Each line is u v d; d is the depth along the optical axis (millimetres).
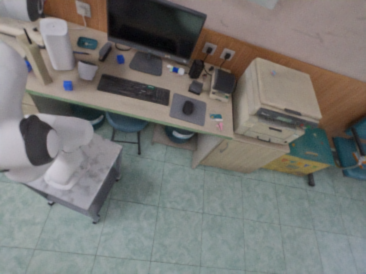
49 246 1402
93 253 1451
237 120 1453
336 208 2207
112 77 1240
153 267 1511
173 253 1588
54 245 1412
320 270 1845
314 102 1320
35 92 1093
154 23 1129
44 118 734
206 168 2001
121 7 1070
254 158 1720
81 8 1257
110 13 1104
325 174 2386
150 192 1753
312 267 1838
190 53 1278
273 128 1358
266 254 1779
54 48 1042
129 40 1239
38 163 462
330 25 1238
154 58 1416
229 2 1183
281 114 1230
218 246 1702
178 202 1779
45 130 462
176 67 1449
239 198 1951
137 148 1902
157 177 1829
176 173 1894
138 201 1694
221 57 1494
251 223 1870
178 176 1886
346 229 2119
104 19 1340
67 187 999
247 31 1323
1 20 1134
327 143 2011
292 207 2063
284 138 1462
